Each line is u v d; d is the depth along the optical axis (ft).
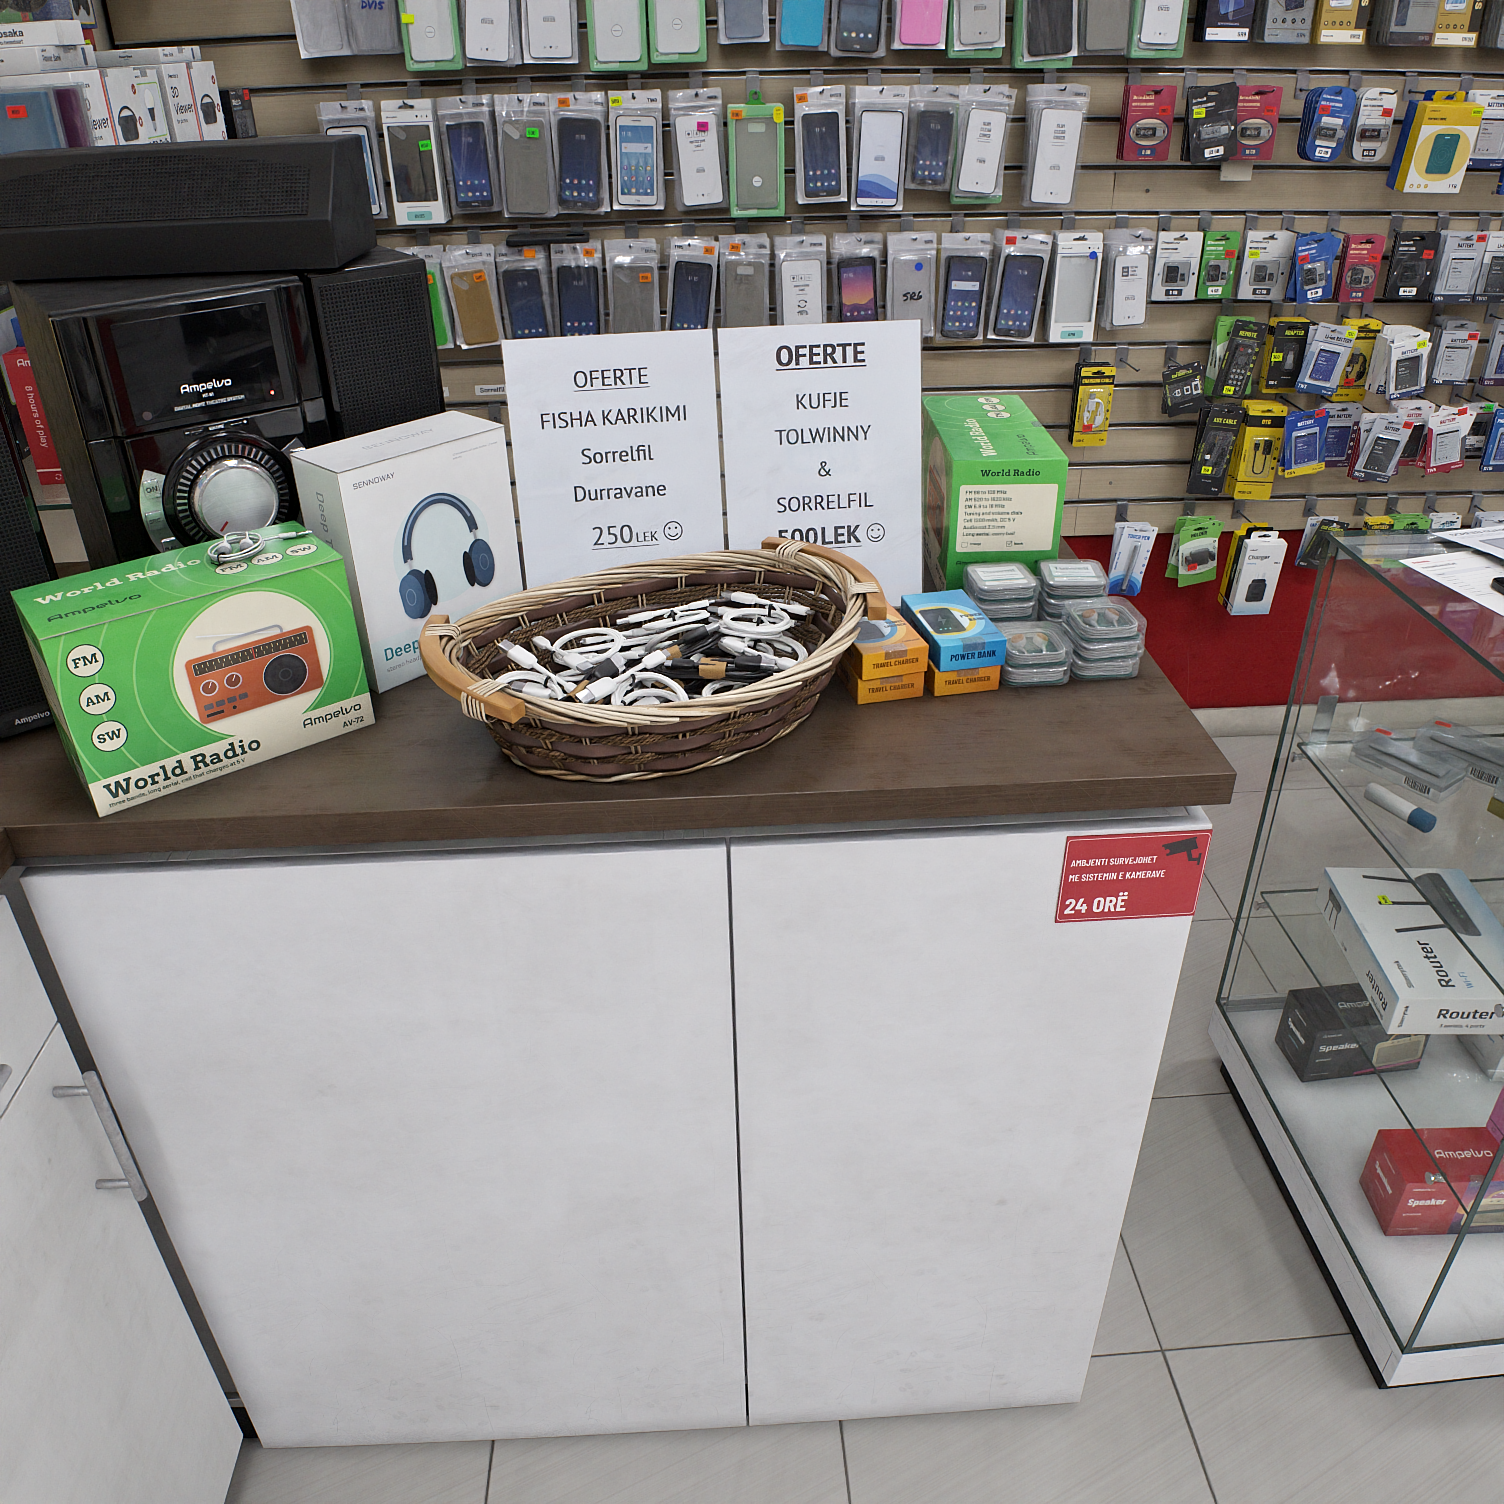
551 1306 4.576
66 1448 3.498
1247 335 7.941
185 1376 4.334
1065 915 3.711
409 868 3.492
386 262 3.849
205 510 3.650
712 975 3.761
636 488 4.133
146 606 3.185
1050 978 3.847
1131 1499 4.809
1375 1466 4.878
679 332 3.992
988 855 3.582
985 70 7.373
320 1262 4.377
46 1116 3.529
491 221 7.630
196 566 3.418
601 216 7.654
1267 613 8.812
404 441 3.770
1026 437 4.317
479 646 3.685
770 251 7.820
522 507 4.098
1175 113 7.508
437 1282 4.468
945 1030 3.938
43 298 3.515
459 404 8.260
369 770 3.505
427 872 3.503
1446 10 7.021
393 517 3.720
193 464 3.619
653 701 3.554
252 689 3.447
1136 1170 6.241
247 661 3.405
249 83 7.138
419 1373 4.762
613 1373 4.824
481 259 7.454
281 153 3.654
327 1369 4.721
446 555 3.915
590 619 3.994
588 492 4.114
